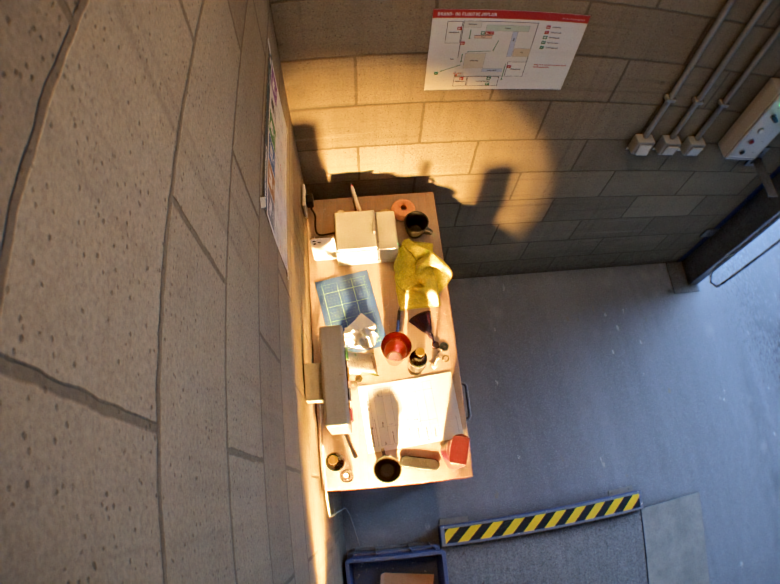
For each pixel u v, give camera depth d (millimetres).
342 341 1316
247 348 710
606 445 2498
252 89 864
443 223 2213
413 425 1582
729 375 2647
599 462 2465
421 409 1601
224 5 643
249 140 824
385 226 1715
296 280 1385
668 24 1209
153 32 382
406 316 1714
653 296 2814
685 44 1277
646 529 2295
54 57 231
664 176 1976
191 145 500
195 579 378
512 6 1167
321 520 1402
